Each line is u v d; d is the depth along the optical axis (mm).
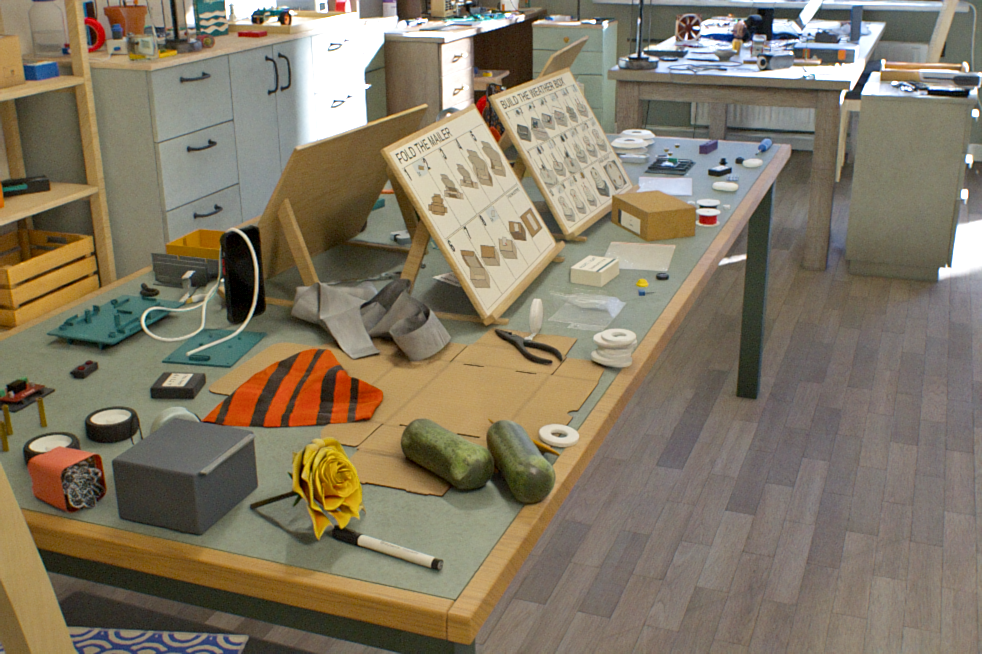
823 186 4449
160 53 3903
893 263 4436
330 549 1230
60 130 3921
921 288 4346
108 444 1473
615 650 2273
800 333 3910
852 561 2569
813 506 2802
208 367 1714
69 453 1329
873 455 3054
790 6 6369
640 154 3046
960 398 3394
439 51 5663
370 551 1226
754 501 2828
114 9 4126
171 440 1311
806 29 5881
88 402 1598
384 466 1403
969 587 2468
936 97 4185
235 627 2357
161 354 1765
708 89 4496
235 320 1882
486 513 1299
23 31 3975
